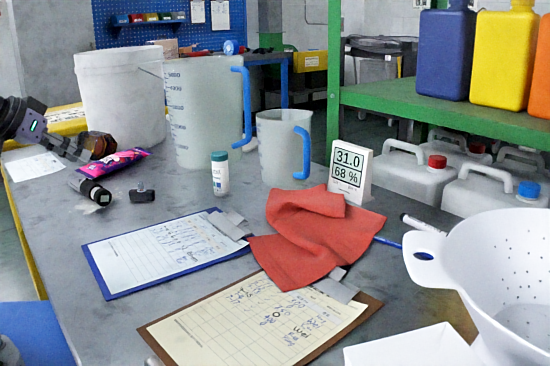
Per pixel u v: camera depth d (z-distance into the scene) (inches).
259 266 22.37
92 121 41.43
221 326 17.72
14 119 21.35
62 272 21.81
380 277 20.98
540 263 15.70
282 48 171.33
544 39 23.28
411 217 25.82
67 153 26.20
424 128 47.29
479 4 160.72
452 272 12.42
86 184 30.75
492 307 15.07
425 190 33.26
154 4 143.10
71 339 16.92
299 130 29.55
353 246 23.80
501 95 26.91
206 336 17.12
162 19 139.88
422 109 28.63
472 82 28.44
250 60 142.46
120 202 30.50
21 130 21.81
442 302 18.75
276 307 18.88
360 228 25.53
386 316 18.13
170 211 28.93
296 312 18.50
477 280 14.90
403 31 194.73
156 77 41.81
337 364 15.61
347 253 23.14
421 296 19.30
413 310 18.38
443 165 33.71
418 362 8.04
